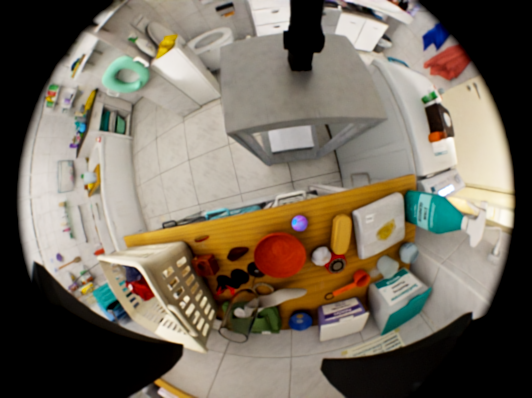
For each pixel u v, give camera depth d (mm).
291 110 275
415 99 237
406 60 503
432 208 177
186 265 340
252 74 270
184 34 629
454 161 228
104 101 699
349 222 286
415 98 236
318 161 1119
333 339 299
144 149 1327
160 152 1297
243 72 271
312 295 367
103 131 809
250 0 319
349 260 338
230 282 389
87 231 841
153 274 216
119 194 1109
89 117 540
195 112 1186
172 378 139
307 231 342
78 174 747
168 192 1344
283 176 1174
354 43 722
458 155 394
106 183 925
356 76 234
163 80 607
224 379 192
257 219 353
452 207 118
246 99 283
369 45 672
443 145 235
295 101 270
